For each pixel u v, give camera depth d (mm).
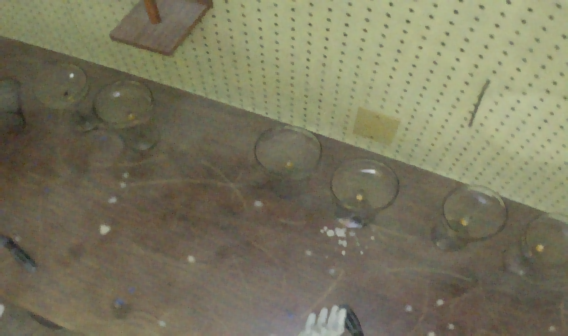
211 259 1052
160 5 835
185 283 1032
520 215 1093
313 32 836
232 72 1047
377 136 1064
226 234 1072
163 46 801
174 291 1025
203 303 1017
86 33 1104
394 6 713
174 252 1056
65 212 1085
